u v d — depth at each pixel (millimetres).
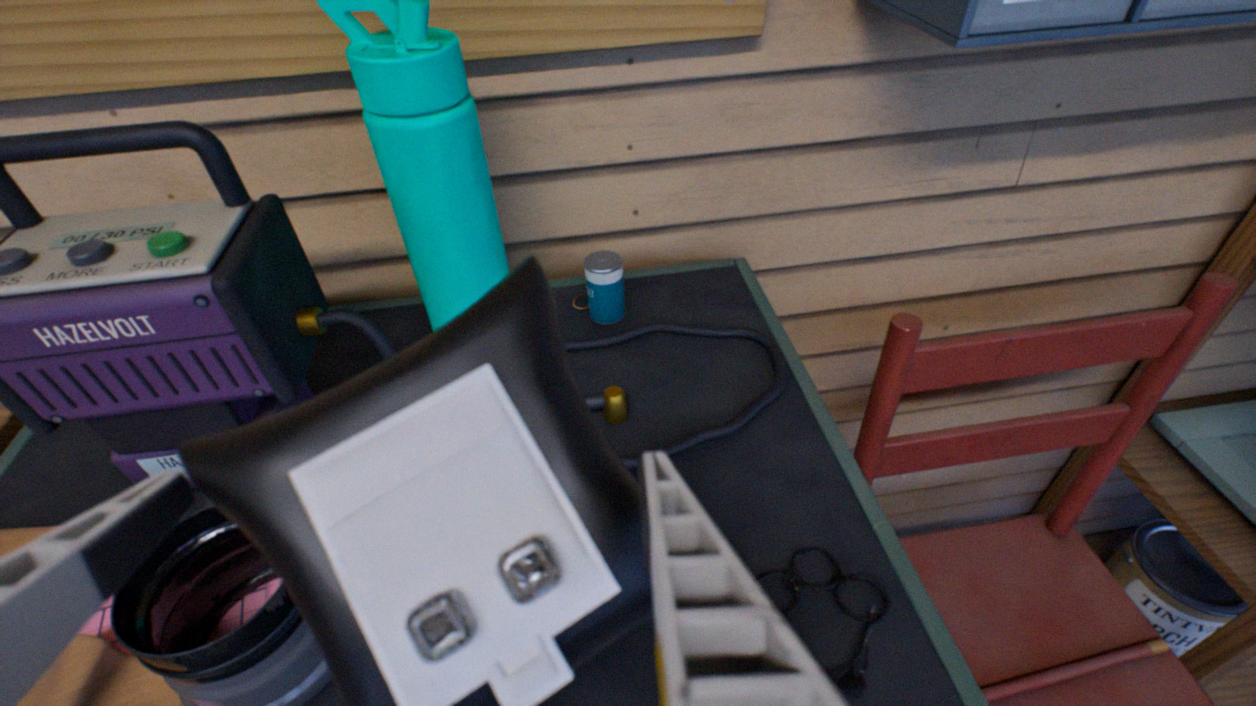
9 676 87
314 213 557
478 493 110
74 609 97
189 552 316
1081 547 869
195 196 525
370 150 525
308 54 452
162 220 349
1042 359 654
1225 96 617
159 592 304
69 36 422
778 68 529
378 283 613
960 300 760
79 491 429
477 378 121
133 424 373
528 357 125
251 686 289
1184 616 963
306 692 310
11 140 319
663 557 91
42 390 336
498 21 457
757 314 547
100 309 311
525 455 115
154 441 384
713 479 417
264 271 347
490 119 526
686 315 550
